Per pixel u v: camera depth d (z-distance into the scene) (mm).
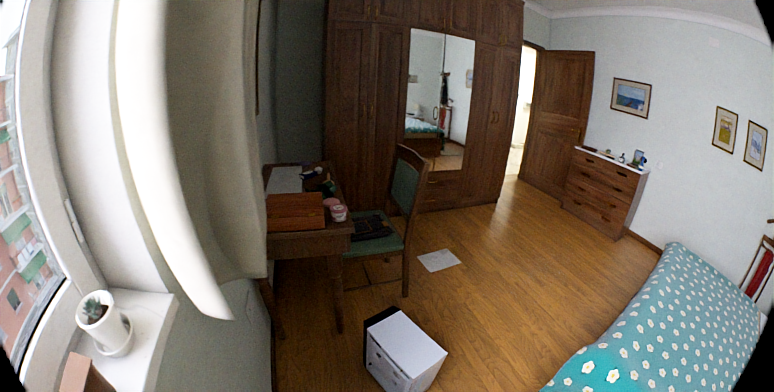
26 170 89
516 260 1805
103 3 137
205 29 228
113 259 264
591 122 2504
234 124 291
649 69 1521
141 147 185
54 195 152
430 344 783
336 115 1911
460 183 2503
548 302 1333
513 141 6158
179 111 247
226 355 484
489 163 2530
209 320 459
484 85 2182
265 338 937
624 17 1616
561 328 1103
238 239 342
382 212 1632
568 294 1366
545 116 3055
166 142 192
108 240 253
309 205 873
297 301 1380
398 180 1466
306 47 2161
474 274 1677
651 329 439
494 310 1337
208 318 457
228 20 237
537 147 3272
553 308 1273
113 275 271
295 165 1540
